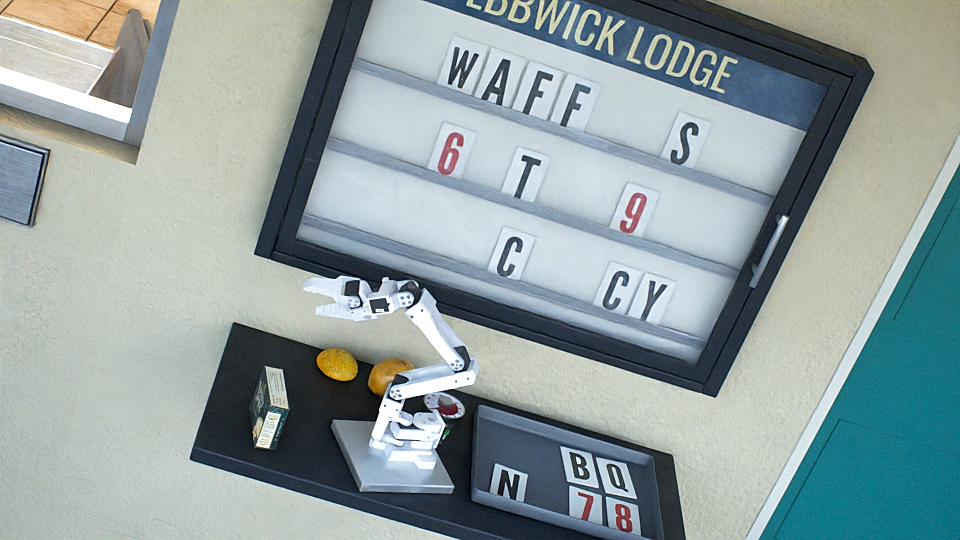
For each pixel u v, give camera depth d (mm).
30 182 2597
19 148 2568
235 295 2705
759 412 2797
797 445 2825
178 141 2569
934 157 2553
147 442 2857
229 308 2718
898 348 2895
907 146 2545
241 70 2508
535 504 2549
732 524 2918
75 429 2848
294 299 2706
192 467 2882
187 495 2913
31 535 2970
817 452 3010
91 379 2795
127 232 2651
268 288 2697
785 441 2826
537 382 2776
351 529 2941
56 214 2638
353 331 2734
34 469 2894
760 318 2705
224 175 2597
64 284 2702
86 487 2911
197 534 2956
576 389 2781
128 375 2789
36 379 2798
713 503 2895
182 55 2497
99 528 2956
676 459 2849
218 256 2670
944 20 2440
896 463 3017
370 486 2422
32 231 2654
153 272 2687
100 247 2666
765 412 2797
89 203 2627
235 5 2456
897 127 2529
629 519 2596
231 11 2460
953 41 2456
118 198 2621
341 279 2385
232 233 2648
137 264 2680
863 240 2629
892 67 2480
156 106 2540
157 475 2893
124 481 2901
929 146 2544
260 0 2451
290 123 2550
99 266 2684
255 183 2603
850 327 2710
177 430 2843
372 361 2763
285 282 2691
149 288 2702
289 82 2516
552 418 2812
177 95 2530
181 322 2733
